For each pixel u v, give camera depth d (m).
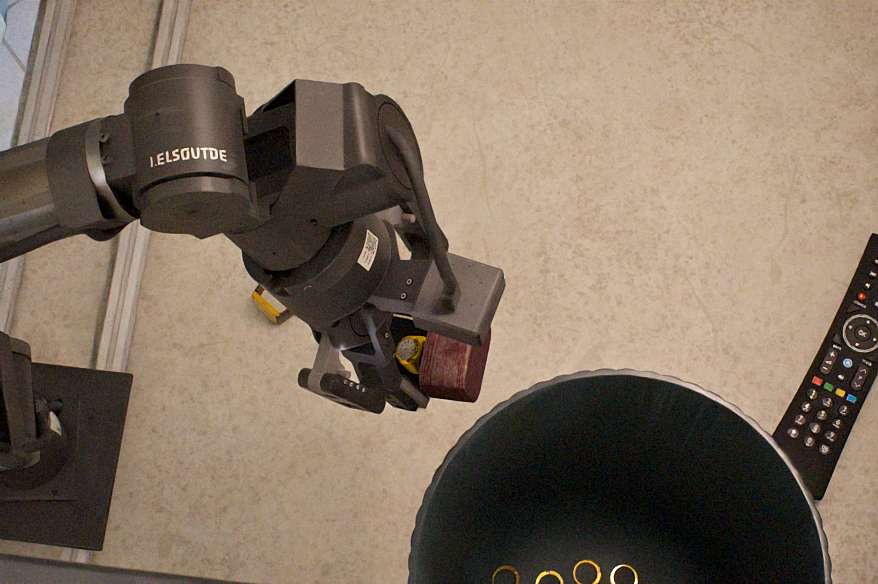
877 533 1.448
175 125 0.939
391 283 1.084
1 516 1.421
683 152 1.546
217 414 1.474
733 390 1.483
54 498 1.420
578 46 1.576
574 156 1.545
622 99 1.561
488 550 1.418
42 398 1.364
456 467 1.172
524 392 1.157
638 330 1.498
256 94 1.560
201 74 0.956
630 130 1.552
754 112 1.558
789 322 1.501
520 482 1.348
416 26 1.581
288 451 1.465
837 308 1.505
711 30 1.581
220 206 0.954
